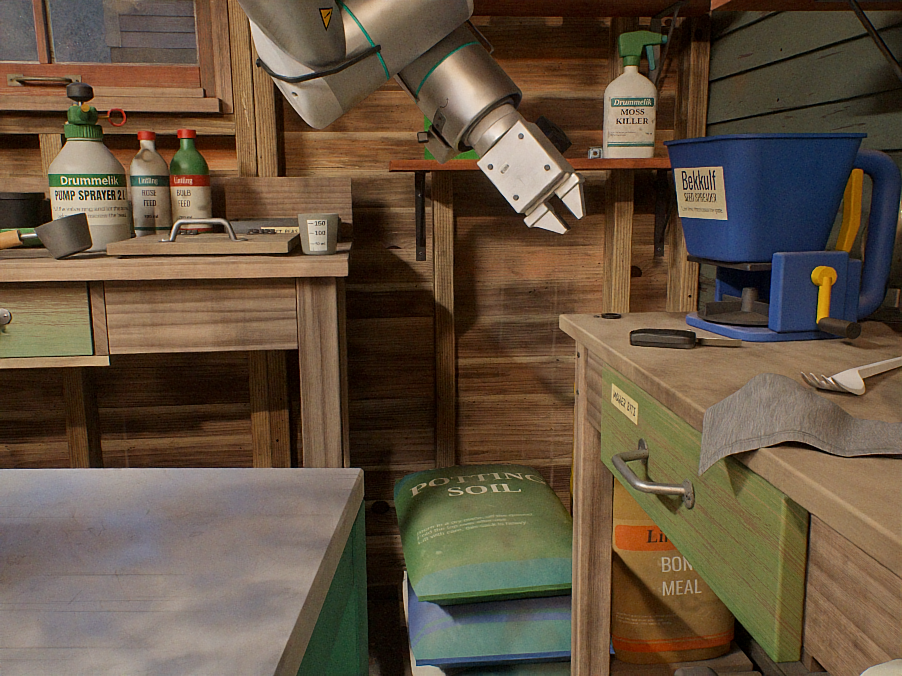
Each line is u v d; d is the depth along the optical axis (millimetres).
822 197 920
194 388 1997
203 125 1806
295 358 2010
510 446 2099
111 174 1489
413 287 2003
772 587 566
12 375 1949
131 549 355
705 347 910
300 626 295
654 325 1053
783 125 1584
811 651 559
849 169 921
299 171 1930
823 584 541
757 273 1081
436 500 1637
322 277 1369
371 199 1961
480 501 1614
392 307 2009
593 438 1127
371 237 1976
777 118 1610
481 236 2001
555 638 1440
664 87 1982
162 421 2003
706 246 978
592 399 1085
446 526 1526
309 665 319
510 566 1430
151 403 1996
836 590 526
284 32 800
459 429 2075
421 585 1406
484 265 2012
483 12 1780
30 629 293
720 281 1071
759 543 582
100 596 315
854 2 1054
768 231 919
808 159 901
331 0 806
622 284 1957
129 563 342
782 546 553
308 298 1373
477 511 1569
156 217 1713
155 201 1708
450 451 1986
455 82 923
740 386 736
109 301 1353
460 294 2018
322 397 1404
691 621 1652
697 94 1896
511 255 2013
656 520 792
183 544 359
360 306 2001
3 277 1294
